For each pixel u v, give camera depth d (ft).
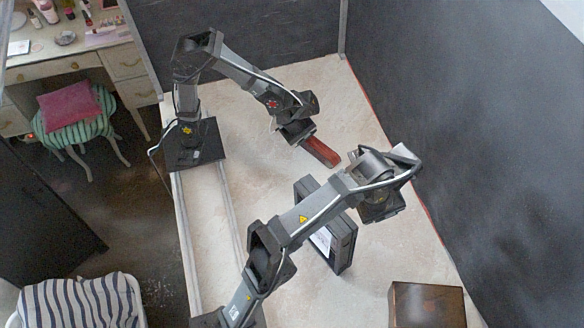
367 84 4.948
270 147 4.695
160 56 4.771
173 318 6.548
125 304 6.245
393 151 2.743
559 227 2.427
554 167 2.343
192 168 4.575
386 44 4.117
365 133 4.759
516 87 2.481
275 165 4.561
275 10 4.728
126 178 7.997
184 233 4.083
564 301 2.560
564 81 2.133
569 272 2.454
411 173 2.418
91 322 6.167
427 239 4.038
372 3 4.210
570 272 2.446
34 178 5.335
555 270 2.566
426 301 3.434
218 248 4.057
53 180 8.027
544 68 2.235
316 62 5.410
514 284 3.022
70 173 8.102
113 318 6.165
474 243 3.436
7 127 7.131
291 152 4.649
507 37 2.468
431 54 3.350
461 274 3.781
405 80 3.903
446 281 3.811
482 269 3.391
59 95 7.002
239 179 4.479
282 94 3.872
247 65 3.705
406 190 4.339
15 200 5.299
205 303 3.773
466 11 2.773
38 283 6.387
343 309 3.705
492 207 3.056
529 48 2.305
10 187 5.147
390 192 2.838
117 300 6.223
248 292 2.792
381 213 2.976
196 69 3.559
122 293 6.065
